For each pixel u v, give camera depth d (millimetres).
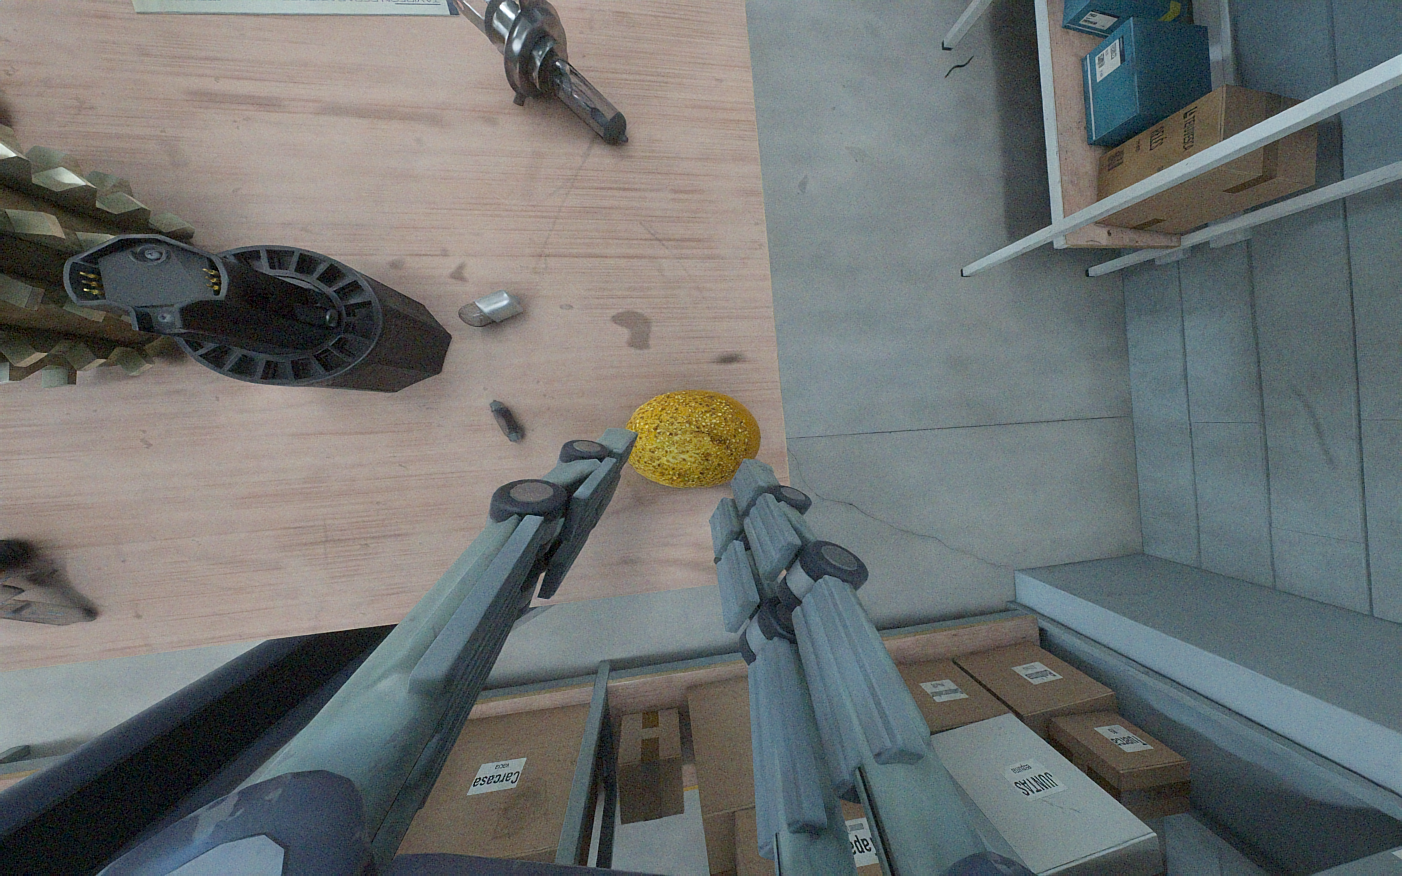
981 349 1140
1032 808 629
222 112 154
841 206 1071
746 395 188
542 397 173
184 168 153
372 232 163
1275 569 965
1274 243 917
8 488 145
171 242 89
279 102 157
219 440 155
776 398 190
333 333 121
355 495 162
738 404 164
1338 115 820
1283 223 902
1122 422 1218
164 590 152
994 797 653
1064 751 793
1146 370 1177
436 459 167
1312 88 847
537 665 953
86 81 148
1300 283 887
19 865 249
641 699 893
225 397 155
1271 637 785
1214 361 1033
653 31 180
